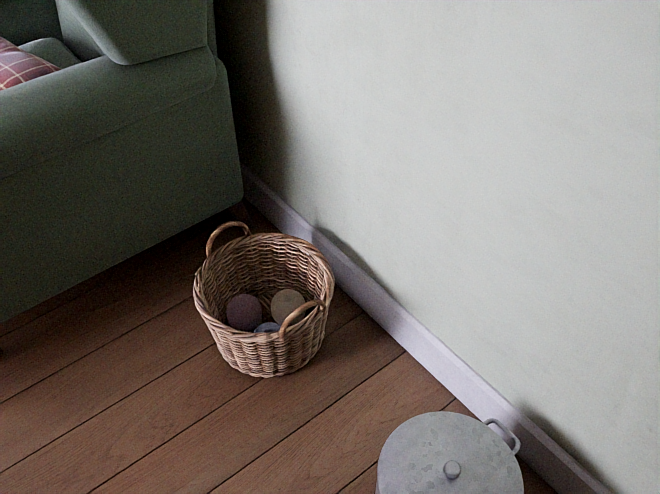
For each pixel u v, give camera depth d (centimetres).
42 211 125.8
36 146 114.4
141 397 140.0
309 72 127.5
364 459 129.4
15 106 111.5
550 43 78.4
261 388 141.4
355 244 146.9
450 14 89.6
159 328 153.3
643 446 99.4
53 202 126.2
